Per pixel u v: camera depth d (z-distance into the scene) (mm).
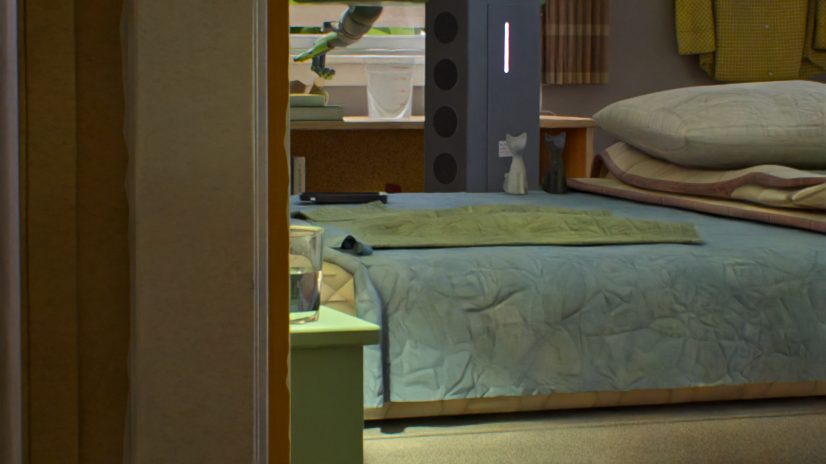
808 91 3834
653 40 5792
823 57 5874
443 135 4548
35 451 1074
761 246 2963
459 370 2767
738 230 3273
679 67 5823
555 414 2884
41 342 1071
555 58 5610
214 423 1092
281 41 1213
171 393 1083
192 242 1081
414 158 5573
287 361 1227
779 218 3312
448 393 2762
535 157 4678
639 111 4018
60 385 1075
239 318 1094
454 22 4512
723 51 5731
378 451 2749
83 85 1072
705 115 3695
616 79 5764
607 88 5757
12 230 1081
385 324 2733
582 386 2823
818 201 3279
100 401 1087
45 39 1061
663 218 3523
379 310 2713
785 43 5794
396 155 5556
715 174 3721
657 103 3986
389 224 3091
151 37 1066
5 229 1125
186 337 1083
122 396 1090
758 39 5772
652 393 2880
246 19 1084
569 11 5606
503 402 2812
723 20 5720
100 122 1076
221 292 1089
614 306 2835
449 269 2777
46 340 1071
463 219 3077
